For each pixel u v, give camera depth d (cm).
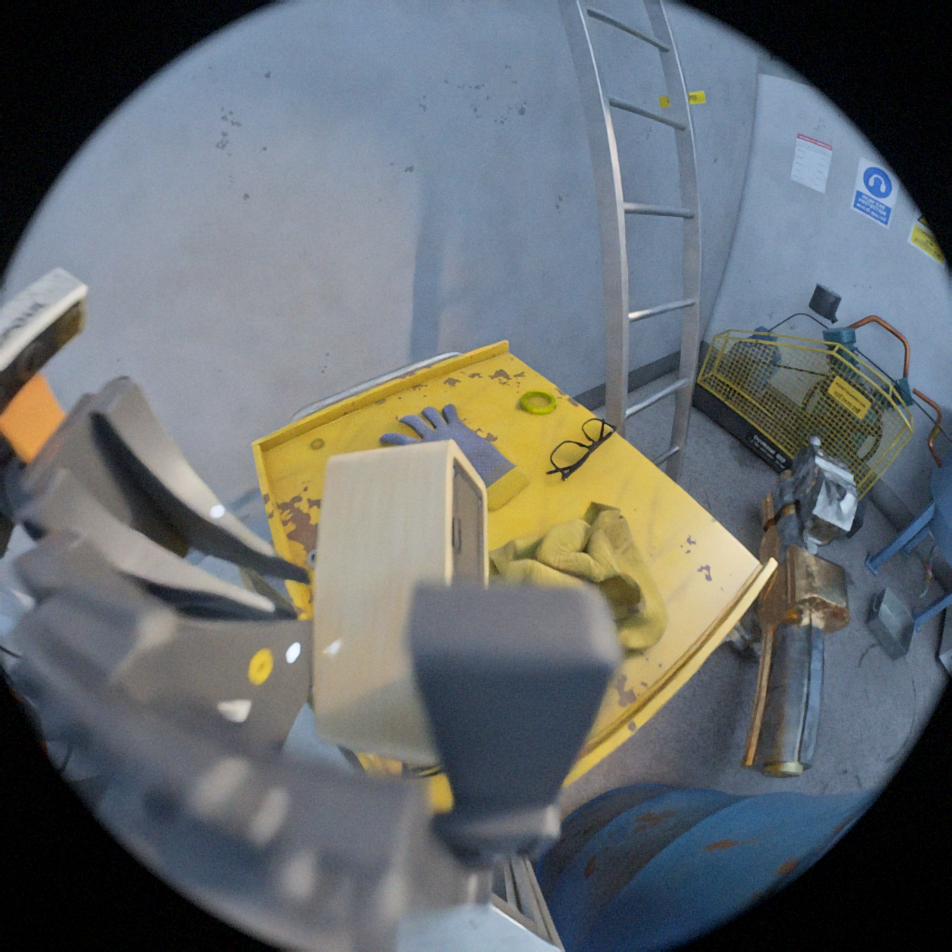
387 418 57.7
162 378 65.5
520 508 45.5
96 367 51.8
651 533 42.3
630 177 97.5
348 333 89.7
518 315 117.6
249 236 59.0
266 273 67.0
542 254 105.1
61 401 48.3
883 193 60.0
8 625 12.9
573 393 165.7
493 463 49.7
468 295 102.1
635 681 30.9
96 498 9.2
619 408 93.1
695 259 85.3
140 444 10.3
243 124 40.6
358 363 97.4
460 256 91.7
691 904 16.3
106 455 9.7
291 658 11.0
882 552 103.0
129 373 58.8
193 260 54.5
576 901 33.8
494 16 41.2
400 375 68.3
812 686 56.0
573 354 147.1
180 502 12.0
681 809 43.5
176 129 32.5
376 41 38.8
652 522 43.3
